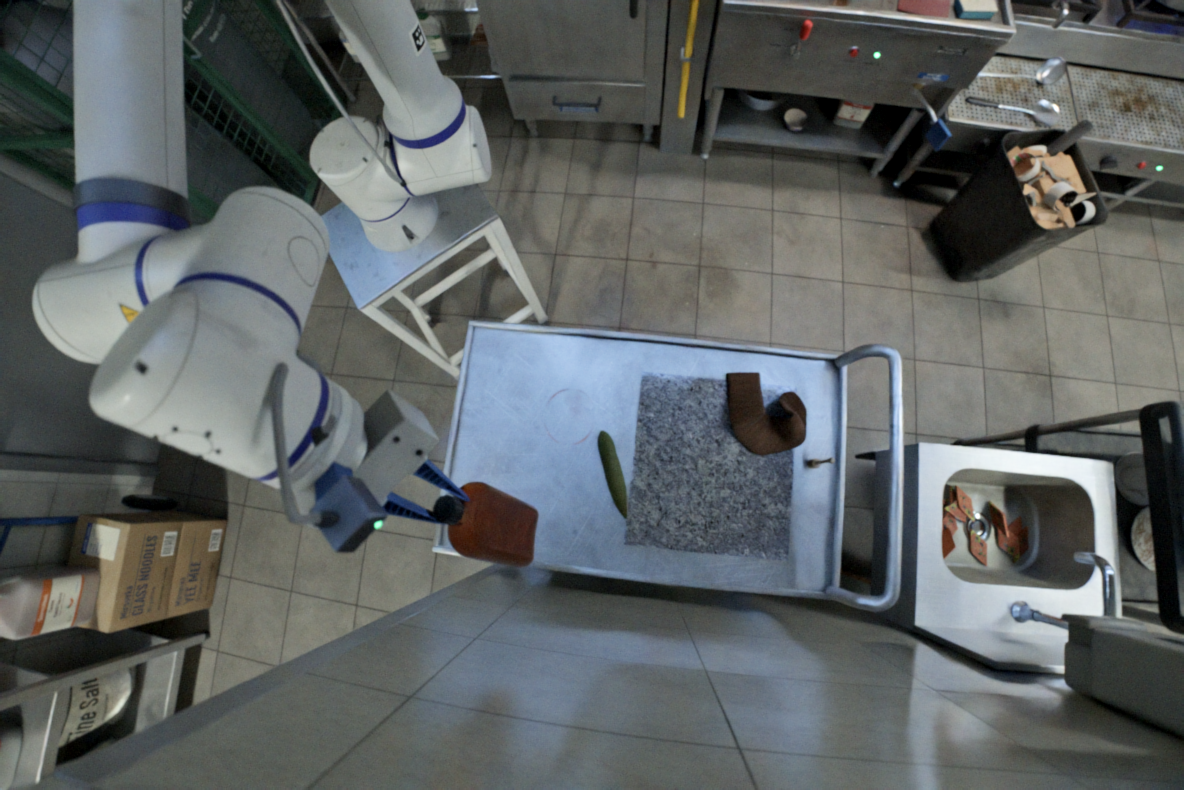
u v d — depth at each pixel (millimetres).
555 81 1763
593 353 1035
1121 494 1206
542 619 752
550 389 1026
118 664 1415
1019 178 1465
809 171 2039
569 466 991
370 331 2018
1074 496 915
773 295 1932
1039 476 917
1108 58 1512
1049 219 1443
